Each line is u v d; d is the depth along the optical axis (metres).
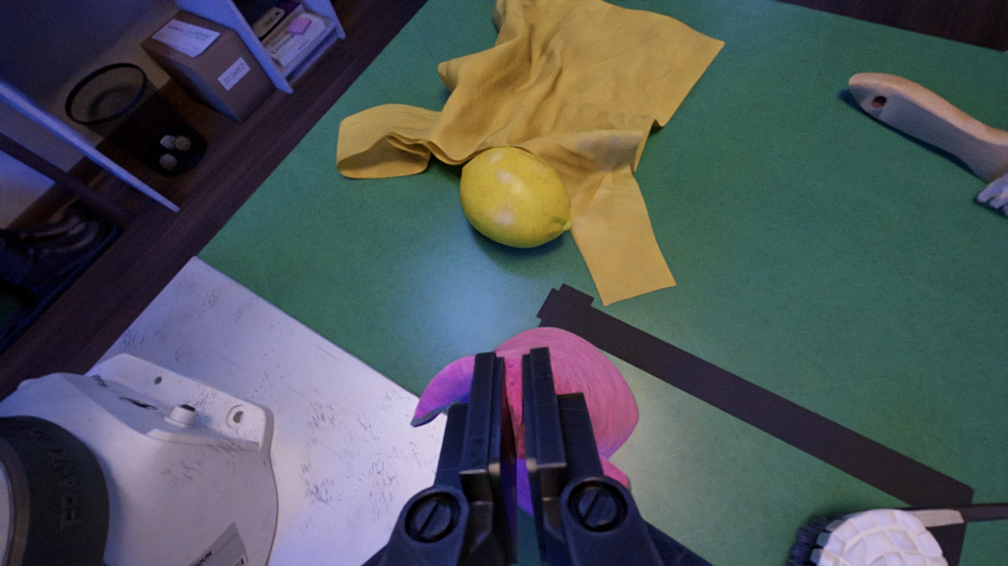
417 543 0.064
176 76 1.530
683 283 0.326
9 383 1.261
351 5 1.814
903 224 0.325
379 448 0.289
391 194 0.390
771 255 0.327
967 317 0.294
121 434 0.219
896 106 0.345
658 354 0.306
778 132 0.371
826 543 0.226
